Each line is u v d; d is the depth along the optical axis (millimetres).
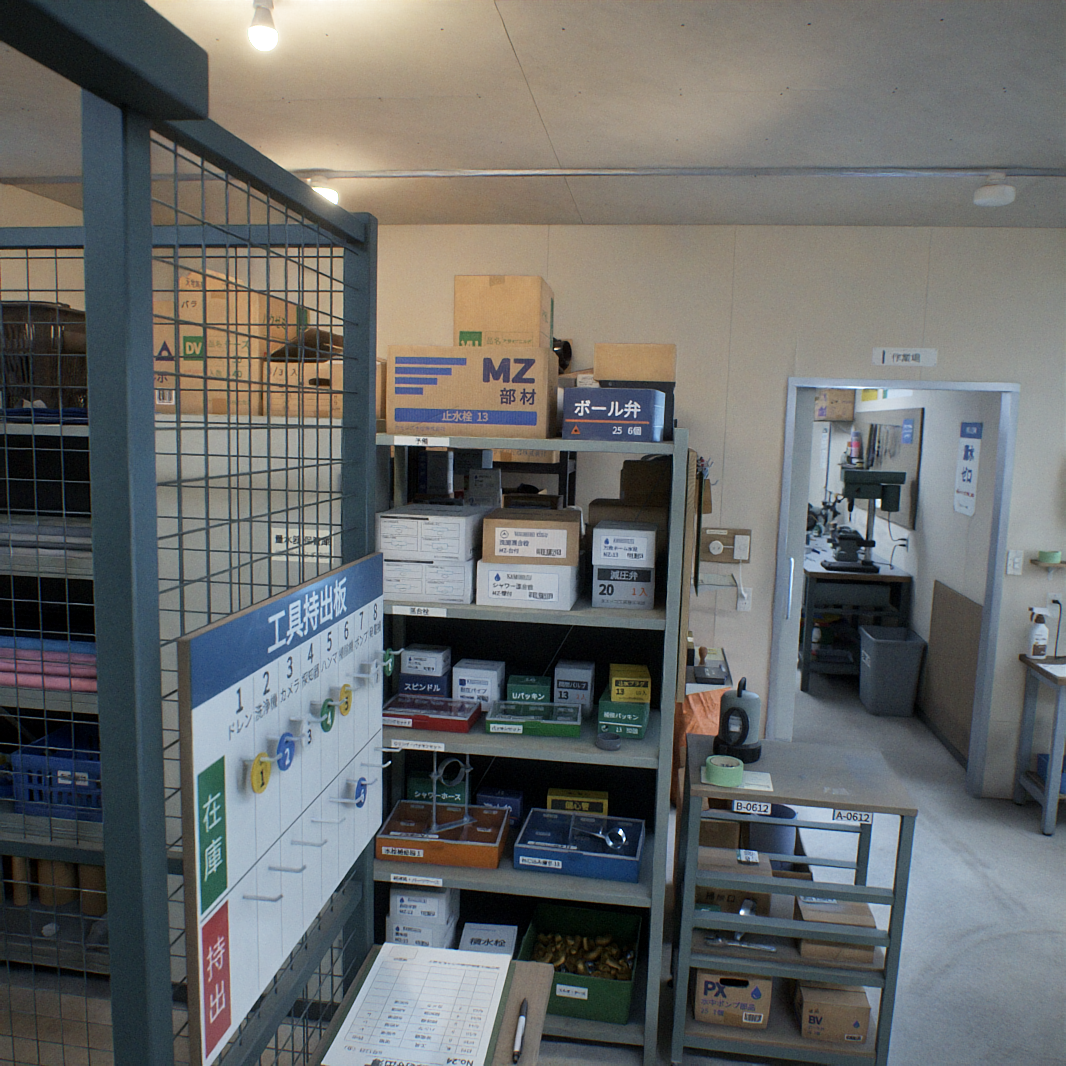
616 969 2723
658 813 2426
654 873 2448
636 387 2783
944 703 5264
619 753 2446
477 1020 1281
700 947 2491
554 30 2235
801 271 4322
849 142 3033
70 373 3283
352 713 1277
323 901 1191
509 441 2364
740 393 4430
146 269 747
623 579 2492
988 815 4286
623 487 2829
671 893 3500
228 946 918
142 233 738
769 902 2629
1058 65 2325
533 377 2390
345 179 3713
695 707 4269
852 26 2153
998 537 4336
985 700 4436
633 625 2378
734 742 2586
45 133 3164
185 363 2979
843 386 4352
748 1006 2506
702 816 2809
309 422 2435
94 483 747
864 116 2774
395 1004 1311
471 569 2504
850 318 4317
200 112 722
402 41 2325
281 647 1021
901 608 6113
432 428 2435
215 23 2238
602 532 2476
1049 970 3035
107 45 596
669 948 3126
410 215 4348
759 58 2364
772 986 2708
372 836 1396
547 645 2916
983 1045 2651
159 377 3044
